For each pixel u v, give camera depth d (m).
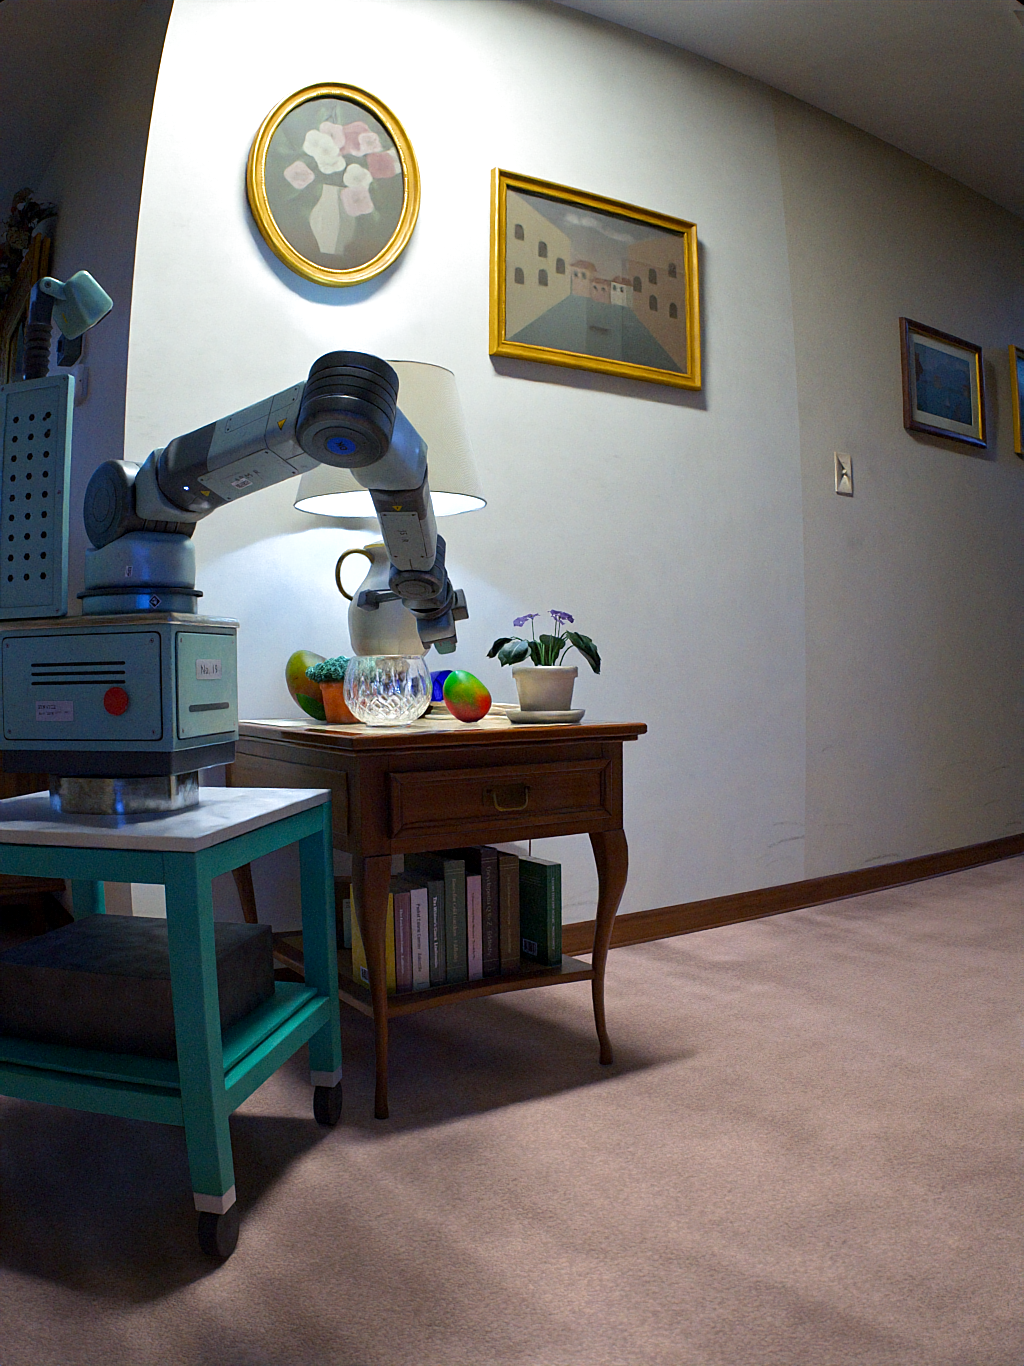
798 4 2.387
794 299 2.944
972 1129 1.432
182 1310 1.012
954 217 3.421
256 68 2.061
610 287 2.569
